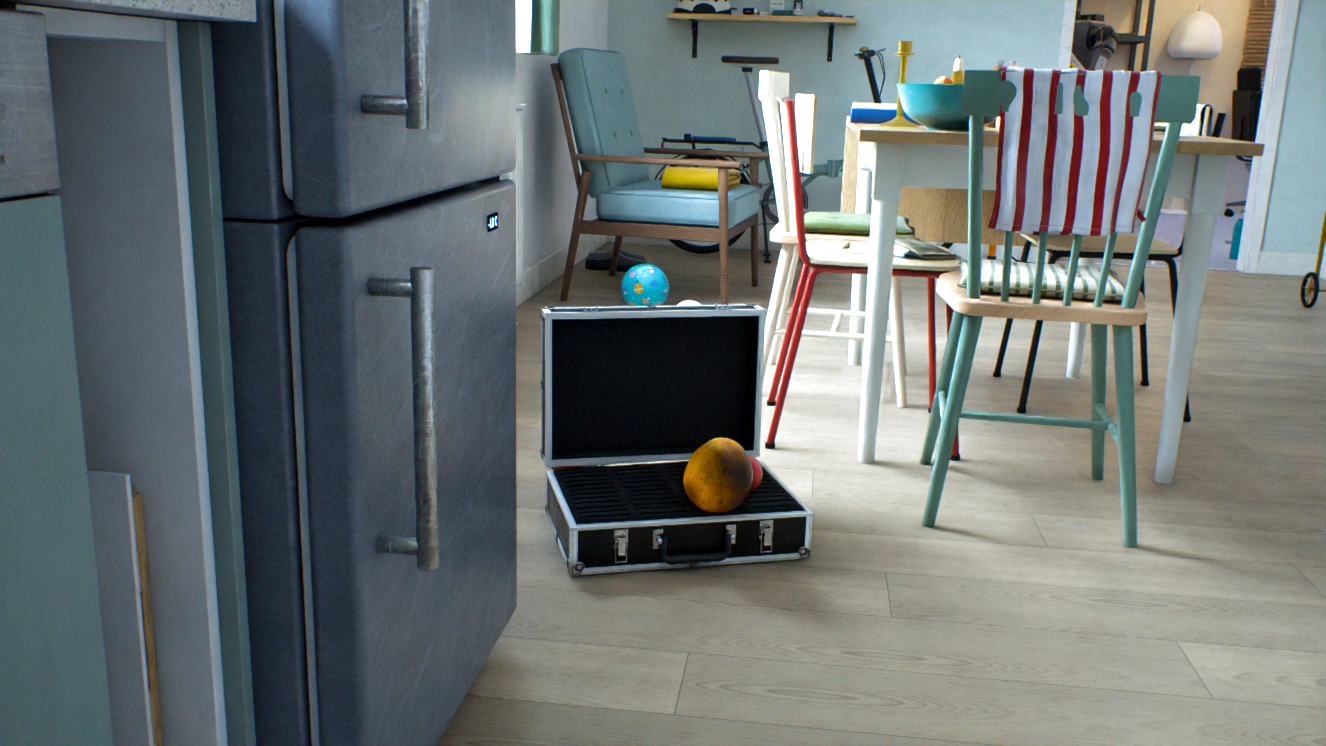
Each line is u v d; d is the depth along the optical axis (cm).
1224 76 859.8
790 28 577.2
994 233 357.9
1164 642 182.2
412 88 103.1
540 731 151.8
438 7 123.5
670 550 202.7
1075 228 203.3
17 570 77.6
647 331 230.8
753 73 584.7
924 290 496.9
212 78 98.6
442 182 128.3
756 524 205.5
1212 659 177.1
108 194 98.8
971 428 294.9
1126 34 831.6
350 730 115.3
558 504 211.1
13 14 73.7
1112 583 203.6
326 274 104.2
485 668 167.6
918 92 242.3
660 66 589.6
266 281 105.1
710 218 431.1
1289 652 180.1
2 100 72.6
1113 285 221.0
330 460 108.5
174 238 99.0
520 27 384.1
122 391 103.1
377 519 114.6
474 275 142.7
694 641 177.7
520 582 196.5
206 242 100.6
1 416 75.1
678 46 586.1
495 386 155.6
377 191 109.4
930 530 225.6
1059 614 190.8
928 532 224.5
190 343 101.4
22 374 76.9
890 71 576.1
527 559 206.0
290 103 101.0
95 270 100.6
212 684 109.2
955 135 237.3
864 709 159.7
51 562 81.1
